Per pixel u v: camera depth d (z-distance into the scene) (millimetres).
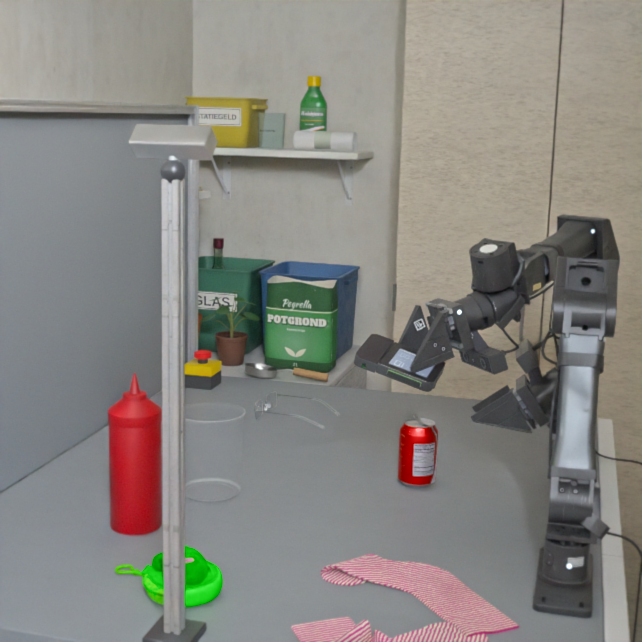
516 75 2433
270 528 1541
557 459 1364
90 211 1886
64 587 1330
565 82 2406
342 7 2861
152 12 2721
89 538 1486
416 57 2489
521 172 2471
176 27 2878
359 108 2900
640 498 2536
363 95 2891
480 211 2515
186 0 2930
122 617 1256
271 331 2675
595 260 1468
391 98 2871
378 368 1517
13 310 1651
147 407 1482
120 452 1477
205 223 3091
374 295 2989
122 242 2029
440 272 2570
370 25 2849
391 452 1905
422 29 2473
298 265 2978
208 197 2834
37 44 2187
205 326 2845
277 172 3001
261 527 1544
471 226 2528
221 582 1320
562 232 1735
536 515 1619
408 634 1227
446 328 1529
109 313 1996
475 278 1550
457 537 1526
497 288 1538
